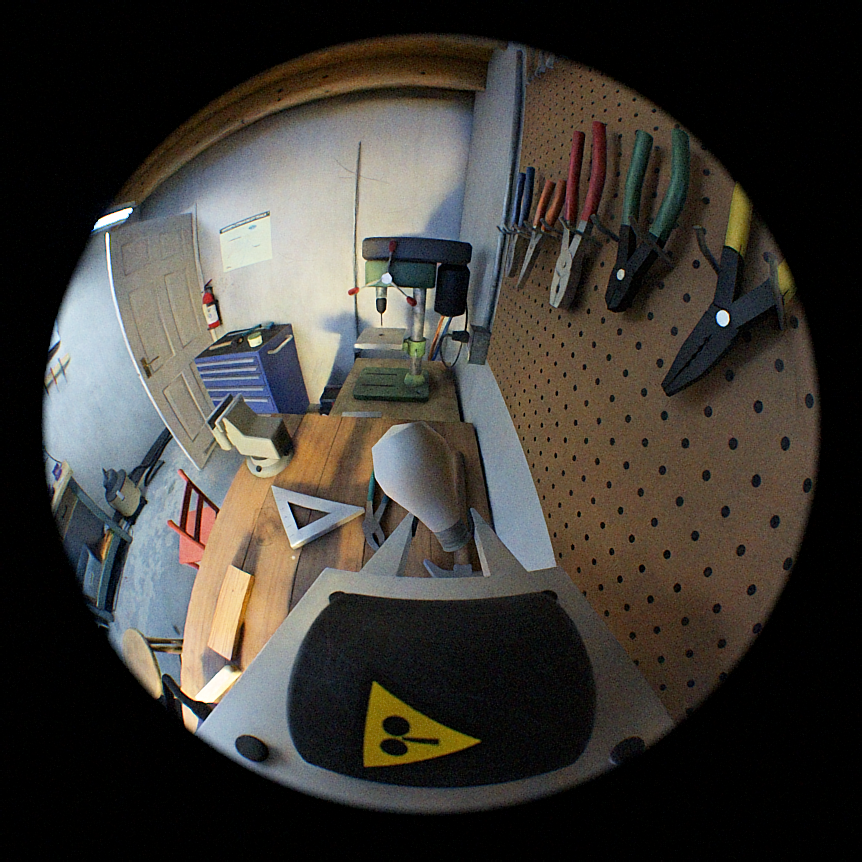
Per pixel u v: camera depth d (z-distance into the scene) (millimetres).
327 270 1227
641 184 58
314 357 1659
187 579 728
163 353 872
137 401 1049
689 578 59
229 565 307
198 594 241
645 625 74
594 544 159
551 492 247
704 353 58
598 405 178
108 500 513
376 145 675
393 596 57
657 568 87
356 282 1305
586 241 143
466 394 889
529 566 306
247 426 464
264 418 499
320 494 495
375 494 515
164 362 902
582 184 129
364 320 1491
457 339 615
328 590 56
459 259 607
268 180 694
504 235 423
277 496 465
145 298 565
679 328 85
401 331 886
